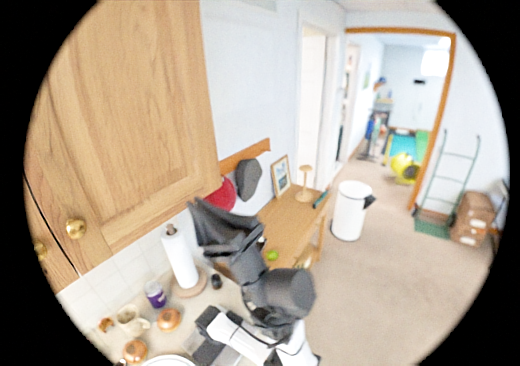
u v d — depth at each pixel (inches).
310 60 91.90
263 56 45.87
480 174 80.77
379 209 107.57
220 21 33.72
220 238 12.09
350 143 155.35
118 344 24.51
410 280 69.79
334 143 115.54
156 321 28.29
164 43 15.19
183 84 17.49
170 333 26.87
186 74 17.41
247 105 45.49
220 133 40.70
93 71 11.65
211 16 31.95
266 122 53.38
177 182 19.74
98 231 14.20
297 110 65.52
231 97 40.82
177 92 17.48
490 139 73.42
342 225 86.70
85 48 10.79
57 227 11.71
